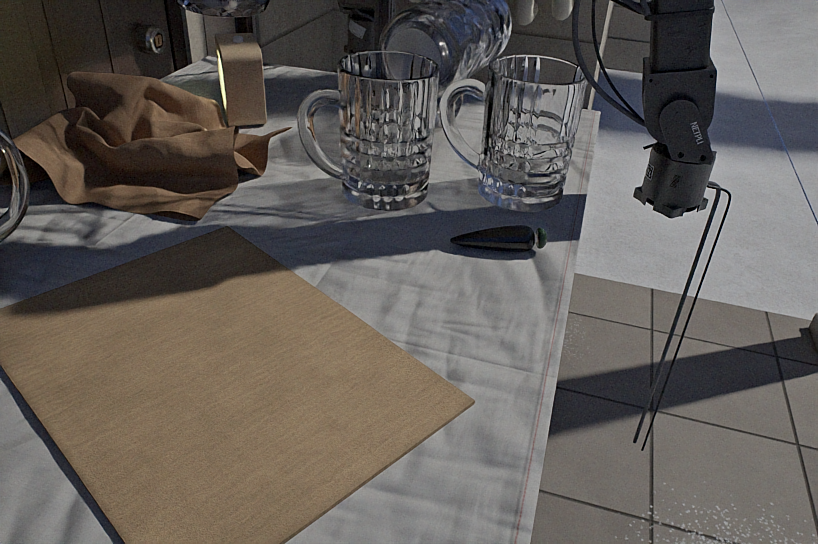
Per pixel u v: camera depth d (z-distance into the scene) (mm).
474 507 371
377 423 415
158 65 1114
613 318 1752
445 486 382
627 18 3490
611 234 2123
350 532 354
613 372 1574
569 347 1643
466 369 466
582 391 1515
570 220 655
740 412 1486
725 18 4876
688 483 1313
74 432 396
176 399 422
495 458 401
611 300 1820
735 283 1923
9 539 340
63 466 380
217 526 349
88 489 363
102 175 676
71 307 494
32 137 624
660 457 1365
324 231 612
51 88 907
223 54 752
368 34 1045
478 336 497
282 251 580
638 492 1288
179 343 466
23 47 851
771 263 2027
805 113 3144
